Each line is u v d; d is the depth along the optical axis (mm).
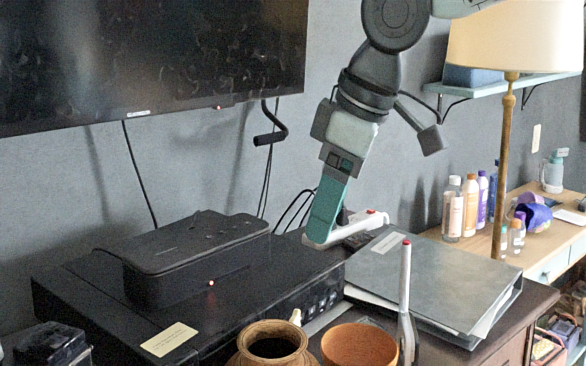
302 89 1512
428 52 2024
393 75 581
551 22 1284
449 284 1083
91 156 1224
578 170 3236
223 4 1280
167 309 897
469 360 925
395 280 1107
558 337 2474
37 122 1056
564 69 1310
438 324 985
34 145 1138
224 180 1484
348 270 1151
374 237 1322
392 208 2033
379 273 1133
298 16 1444
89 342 884
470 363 920
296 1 1428
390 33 564
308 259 1067
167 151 1351
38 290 983
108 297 932
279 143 1598
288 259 1066
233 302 917
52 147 1164
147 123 1303
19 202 1136
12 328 1166
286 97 1587
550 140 2887
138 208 1323
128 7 1128
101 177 1248
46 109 1062
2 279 1136
